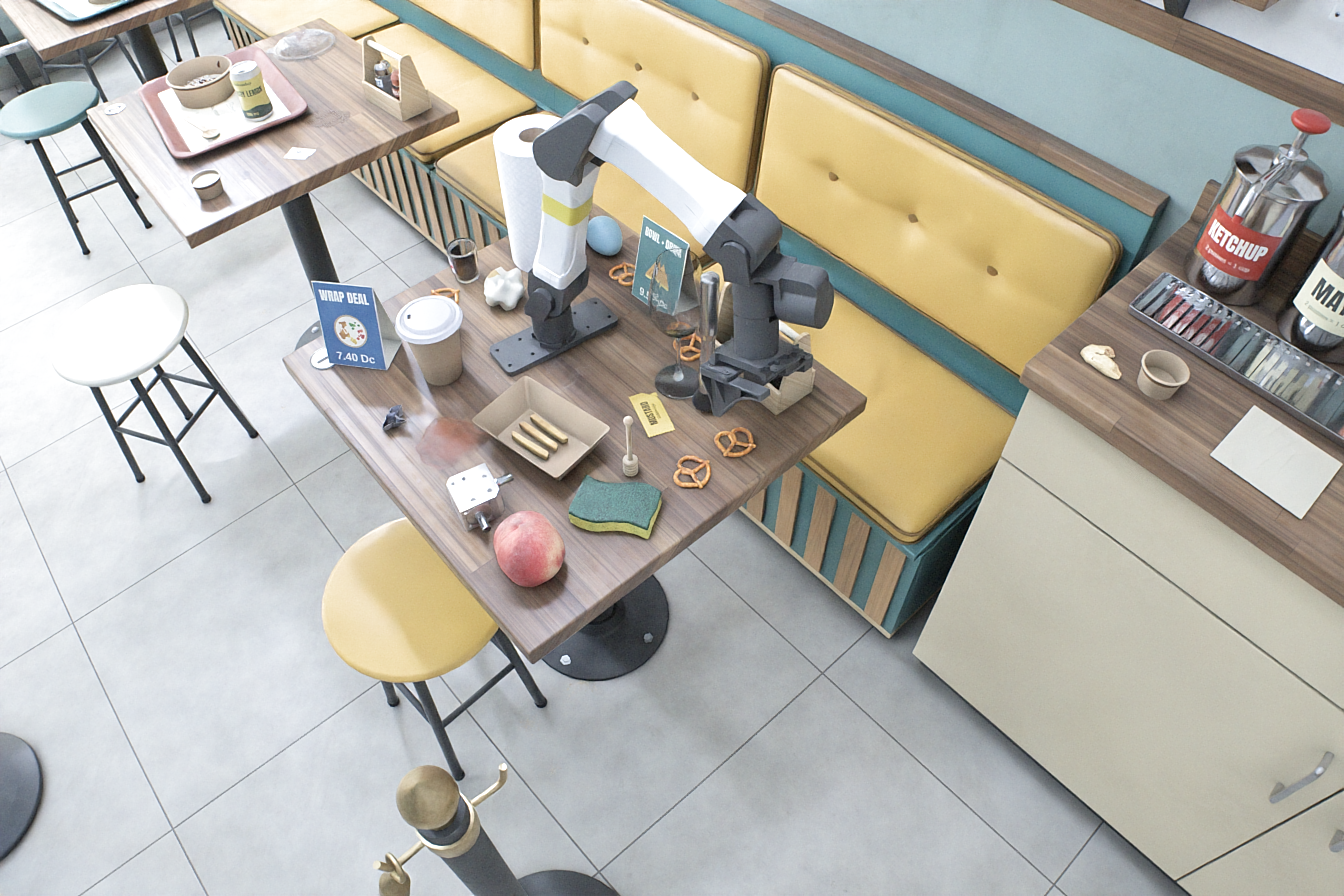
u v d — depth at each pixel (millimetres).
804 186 1784
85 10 2236
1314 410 1047
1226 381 1094
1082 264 1401
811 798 1675
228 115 1847
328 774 1698
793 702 1799
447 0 2469
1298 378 1095
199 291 2607
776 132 1772
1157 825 1421
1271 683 1080
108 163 2621
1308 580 940
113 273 2673
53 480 2154
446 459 1246
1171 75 1229
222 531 2058
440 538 1164
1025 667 1485
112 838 1604
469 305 1446
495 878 931
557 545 1086
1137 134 1321
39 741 1722
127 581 1968
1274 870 1251
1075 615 1316
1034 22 1349
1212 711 1189
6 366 2417
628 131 1000
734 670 1845
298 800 1663
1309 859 1183
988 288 1572
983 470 1607
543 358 1358
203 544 2034
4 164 3101
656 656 1865
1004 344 1595
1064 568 1282
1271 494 977
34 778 1653
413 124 1803
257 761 1710
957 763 1713
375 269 2653
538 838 1628
